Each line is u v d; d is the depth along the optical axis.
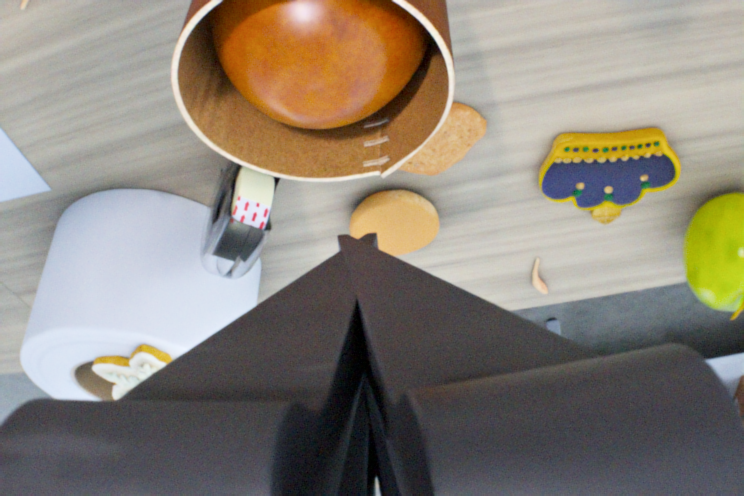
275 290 0.561
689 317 2.387
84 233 0.445
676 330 2.460
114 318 0.407
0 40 0.357
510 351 0.065
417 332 0.071
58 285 0.427
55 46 0.364
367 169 0.260
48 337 0.411
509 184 0.458
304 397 0.060
